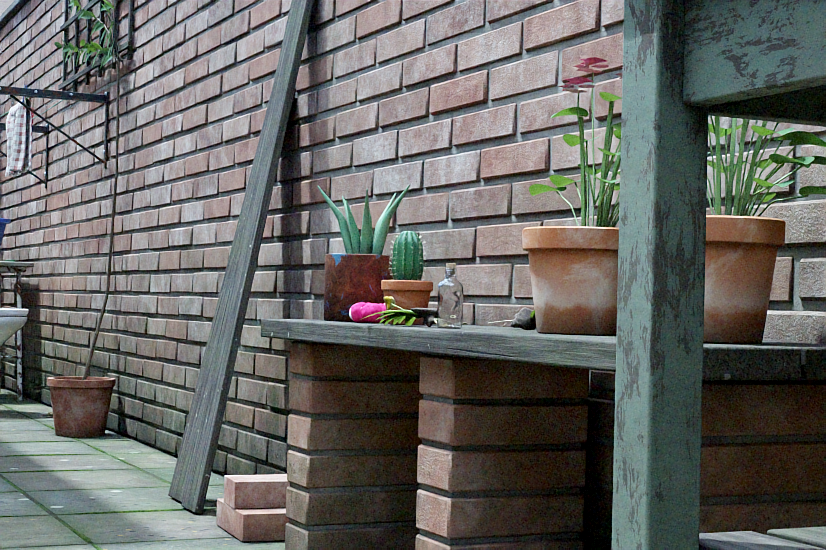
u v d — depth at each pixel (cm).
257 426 372.7
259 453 369.8
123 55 521.2
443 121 277.6
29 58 696.9
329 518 264.3
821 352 158.0
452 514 210.1
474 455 211.7
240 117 392.7
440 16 280.8
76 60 569.0
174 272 451.2
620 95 221.0
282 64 342.8
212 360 348.5
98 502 341.2
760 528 161.9
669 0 118.8
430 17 284.9
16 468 403.2
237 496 296.3
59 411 495.3
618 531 121.4
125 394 504.2
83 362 565.1
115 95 530.2
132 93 508.4
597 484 225.0
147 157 484.6
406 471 271.1
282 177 360.5
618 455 121.7
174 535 297.4
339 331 240.4
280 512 293.6
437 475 213.5
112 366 520.8
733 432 160.2
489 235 258.7
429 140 283.1
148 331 476.1
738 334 164.6
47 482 375.5
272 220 366.7
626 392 120.9
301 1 340.7
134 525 309.0
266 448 365.4
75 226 587.0
